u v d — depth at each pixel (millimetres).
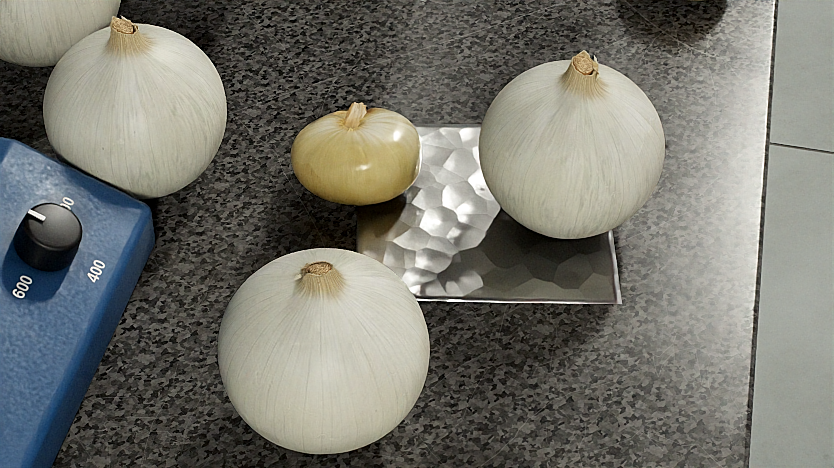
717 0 833
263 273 583
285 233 698
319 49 794
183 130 663
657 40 806
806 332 1856
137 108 654
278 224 702
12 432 571
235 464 605
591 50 799
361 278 574
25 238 609
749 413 631
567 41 804
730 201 720
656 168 663
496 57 793
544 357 649
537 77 663
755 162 740
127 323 657
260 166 729
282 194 716
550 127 645
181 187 690
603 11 823
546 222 660
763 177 733
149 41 668
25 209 634
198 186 718
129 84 655
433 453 612
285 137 744
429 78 779
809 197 2026
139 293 669
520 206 661
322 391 556
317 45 796
